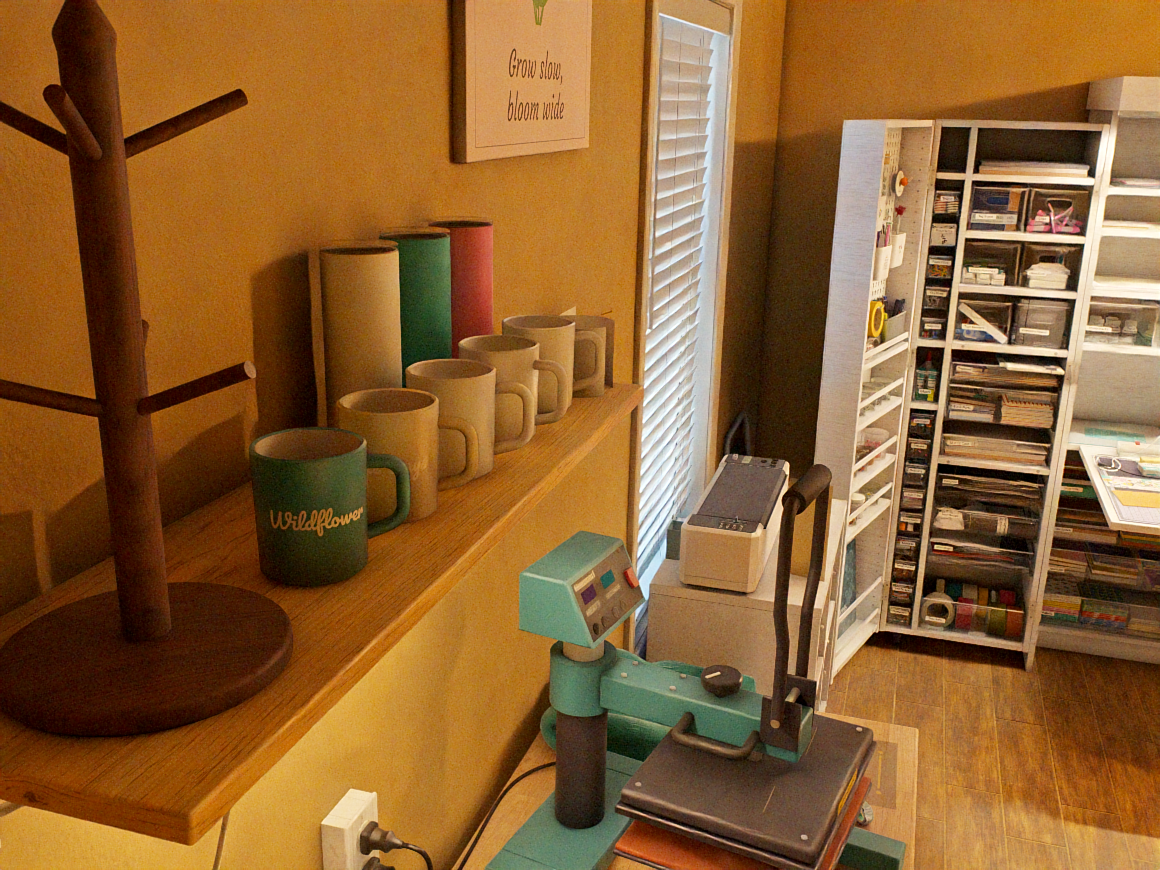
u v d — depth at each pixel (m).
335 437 0.822
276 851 1.114
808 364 4.256
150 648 0.647
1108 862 2.811
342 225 1.107
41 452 0.752
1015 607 3.780
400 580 0.796
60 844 0.811
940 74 3.839
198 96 0.871
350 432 0.815
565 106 1.670
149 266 0.837
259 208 0.967
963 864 2.792
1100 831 2.931
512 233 1.565
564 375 1.093
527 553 1.784
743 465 2.943
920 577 3.772
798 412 4.320
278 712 0.624
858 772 1.438
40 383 0.744
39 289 0.735
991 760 3.238
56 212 0.742
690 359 3.124
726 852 1.369
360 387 1.035
